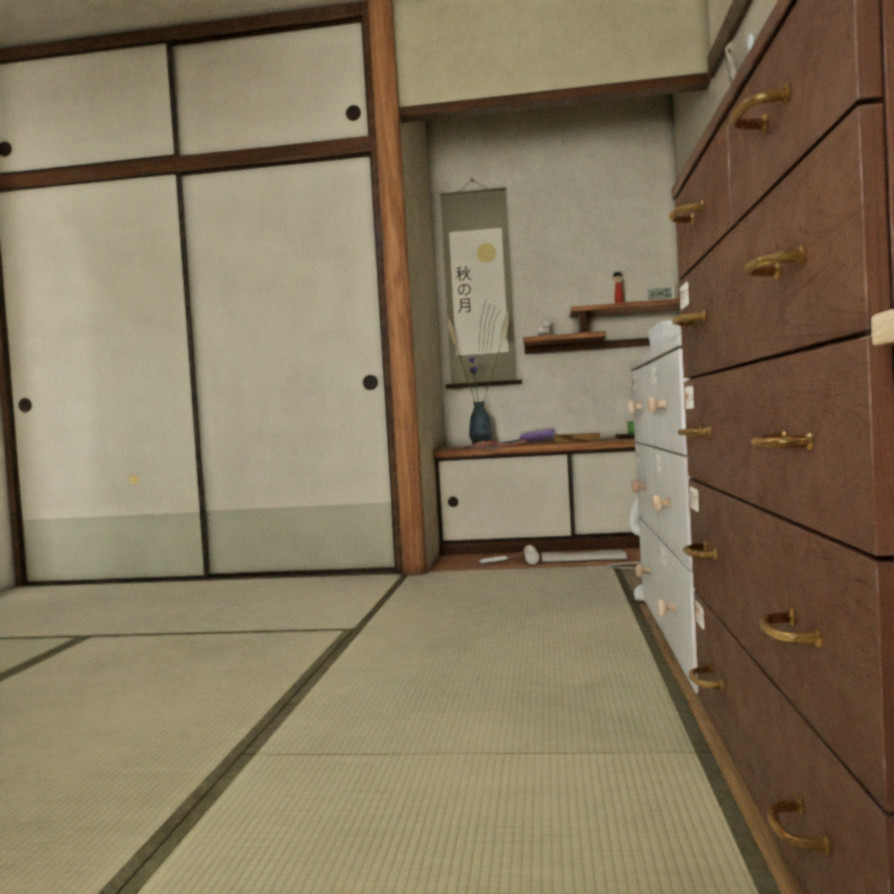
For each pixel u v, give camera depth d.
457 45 3.199
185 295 3.411
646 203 3.953
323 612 2.693
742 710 1.170
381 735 1.595
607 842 1.149
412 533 3.252
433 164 4.078
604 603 2.584
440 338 4.114
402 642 2.265
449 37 3.202
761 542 1.013
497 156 4.035
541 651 2.099
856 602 0.705
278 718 1.723
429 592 2.909
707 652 1.419
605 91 3.129
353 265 3.346
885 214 0.645
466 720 1.648
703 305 1.290
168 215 3.405
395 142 3.200
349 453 3.385
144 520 3.482
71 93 3.436
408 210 3.342
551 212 4.014
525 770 1.399
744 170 0.997
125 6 3.178
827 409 0.751
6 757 1.597
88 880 1.131
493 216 4.043
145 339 3.444
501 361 4.061
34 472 3.538
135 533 3.490
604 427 4.029
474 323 4.072
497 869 1.097
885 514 0.655
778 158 0.858
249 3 3.210
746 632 1.119
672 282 3.954
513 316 4.061
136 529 3.489
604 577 2.990
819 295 0.756
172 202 3.400
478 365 4.076
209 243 3.422
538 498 3.658
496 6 3.173
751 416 1.028
